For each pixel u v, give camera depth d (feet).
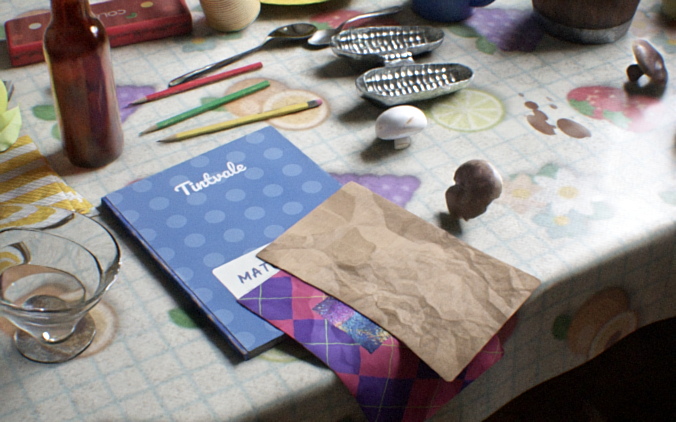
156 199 3.526
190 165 3.651
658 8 4.431
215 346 3.104
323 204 3.492
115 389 2.989
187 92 4.015
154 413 2.927
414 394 3.153
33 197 3.553
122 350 3.094
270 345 3.096
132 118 3.903
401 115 3.667
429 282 3.238
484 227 3.459
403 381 3.118
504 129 3.830
